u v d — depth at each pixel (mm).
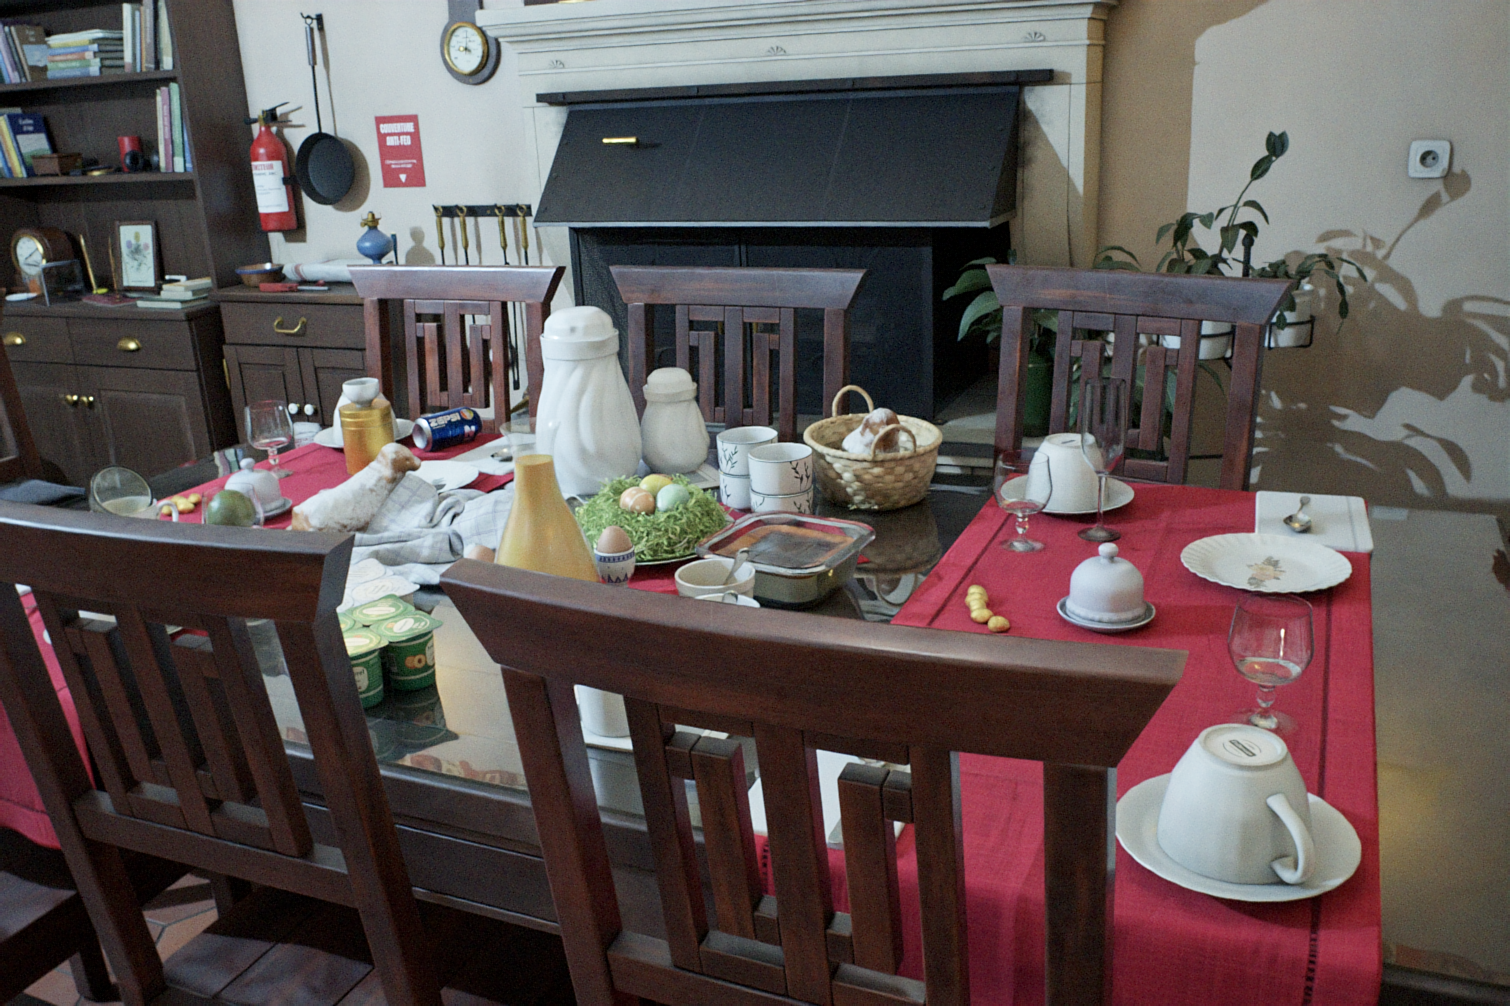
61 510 1072
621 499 1729
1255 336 1907
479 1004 1340
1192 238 3006
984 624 1490
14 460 2538
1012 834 1078
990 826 1091
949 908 835
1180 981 953
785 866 882
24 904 1545
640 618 816
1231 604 1508
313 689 1018
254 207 4061
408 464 1847
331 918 1493
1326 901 967
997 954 1012
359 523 1822
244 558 974
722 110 3131
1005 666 721
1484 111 2685
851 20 2942
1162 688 691
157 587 1023
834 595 1617
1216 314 1941
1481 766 1155
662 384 2074
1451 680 1316
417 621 1406
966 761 1197
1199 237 2999
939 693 743
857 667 757
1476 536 1702
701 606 818
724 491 1905
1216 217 2785
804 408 3212
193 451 4037
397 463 1833
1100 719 714
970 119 2865
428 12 3639
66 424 4238
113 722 1187
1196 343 1969
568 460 1991
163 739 1142
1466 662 1353
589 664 856
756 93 3093
